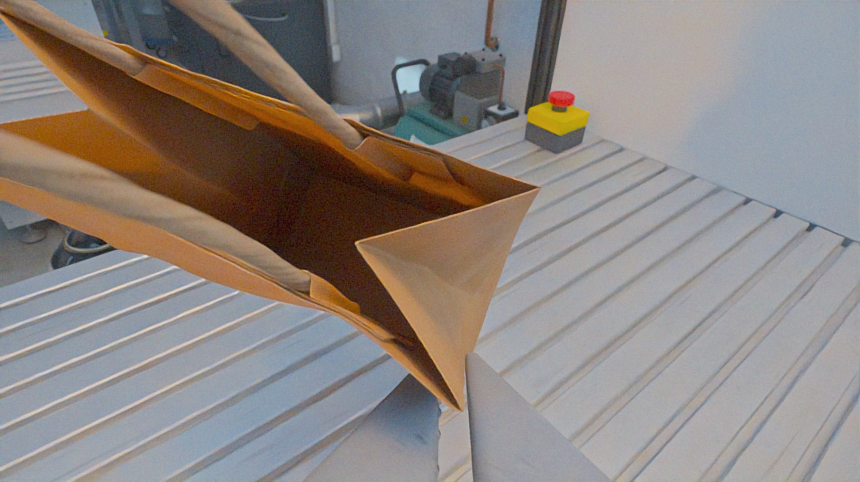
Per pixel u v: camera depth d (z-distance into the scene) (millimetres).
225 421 375
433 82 1721
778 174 630
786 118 602
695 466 356
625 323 470
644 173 717
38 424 369
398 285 111
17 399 386
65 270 511
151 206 55
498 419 122
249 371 413
